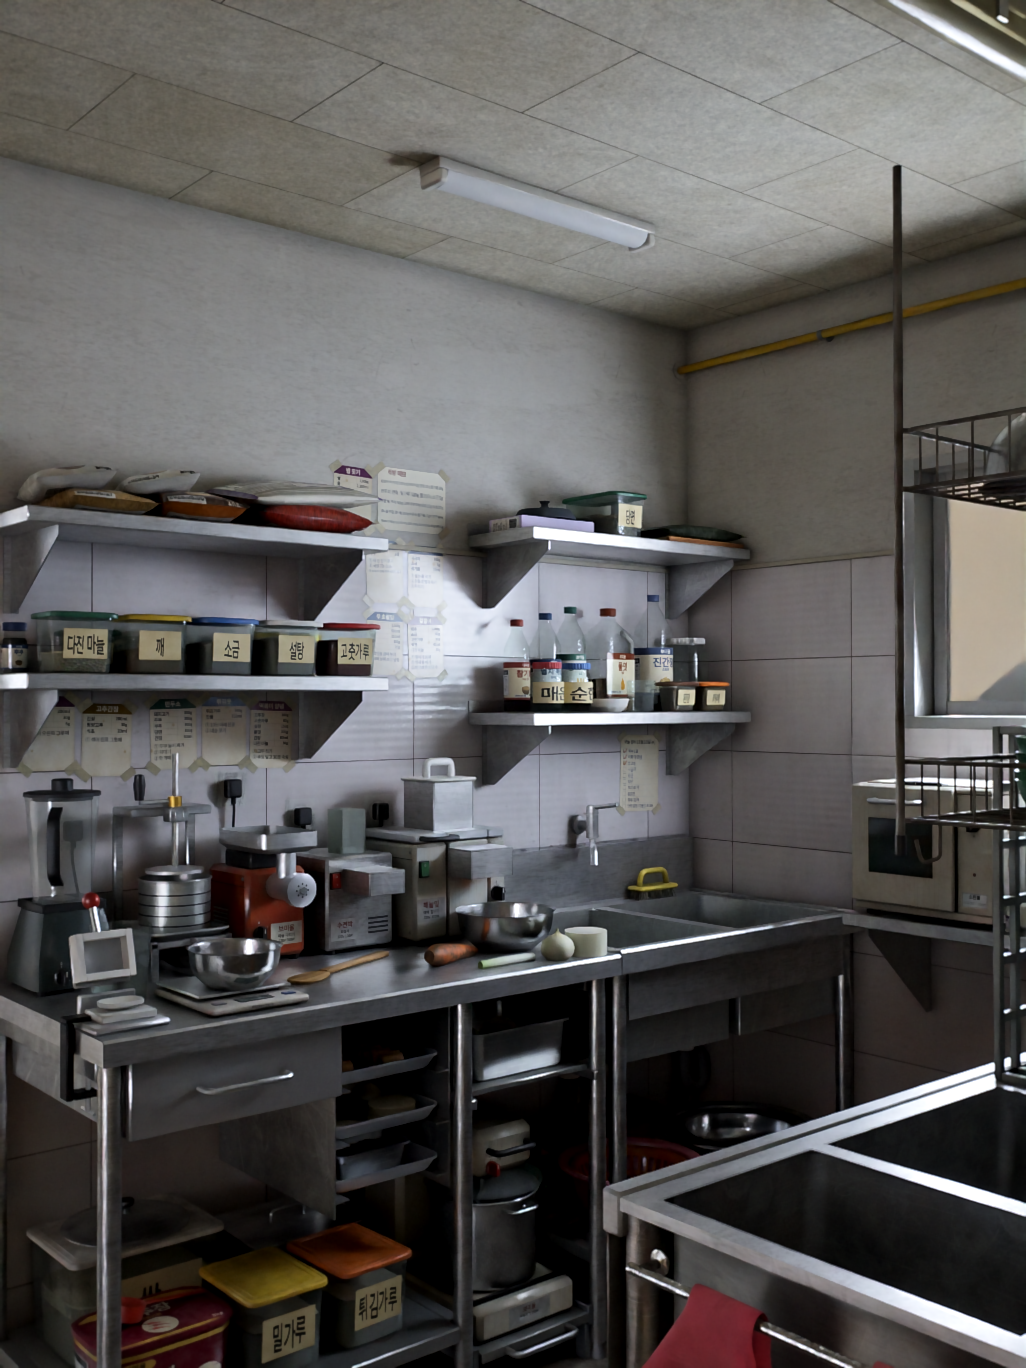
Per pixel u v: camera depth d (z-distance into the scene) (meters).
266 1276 2.500
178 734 2.881
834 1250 1.601
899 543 1.229
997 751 1.925
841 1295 1.249
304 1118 2.568
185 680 2.623
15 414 2.667
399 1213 3.003
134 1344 2.277
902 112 2.464
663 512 3.841
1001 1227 1.438
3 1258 2.580
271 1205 2.911
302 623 2.792
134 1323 2.354
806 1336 1.314
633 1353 1.470
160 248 2.867
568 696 3.319
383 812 3.188
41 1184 2.685
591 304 3.647
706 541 3.607
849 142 2.595
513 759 3.339
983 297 3.152
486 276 3.406
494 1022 2.931
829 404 3.529
